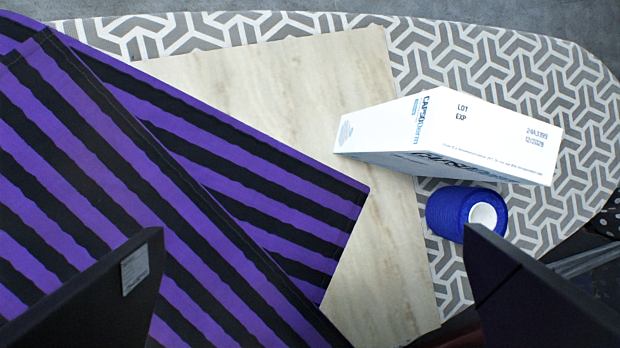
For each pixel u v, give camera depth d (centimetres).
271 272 33.6
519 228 41.2
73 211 29.3
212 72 32.0
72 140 29.1
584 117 43.2
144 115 30.6
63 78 28.9
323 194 34.8
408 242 37.4
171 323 31.4
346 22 35.3
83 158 29.4
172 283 31.4
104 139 29.7
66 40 29.1
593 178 43.8
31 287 28.7
